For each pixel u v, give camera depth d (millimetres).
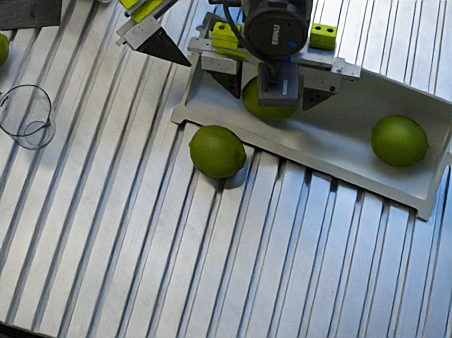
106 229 907
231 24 728
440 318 859
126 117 966
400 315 861
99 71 993
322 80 850
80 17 1027
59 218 914
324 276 881
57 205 920
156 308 881
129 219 913
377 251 904
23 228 909
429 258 888
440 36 1022
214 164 886
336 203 916
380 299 869
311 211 913
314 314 864
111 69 994
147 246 911
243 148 903
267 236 914
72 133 971
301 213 925
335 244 896
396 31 1011
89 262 892
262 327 859
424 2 1030
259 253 906
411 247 894
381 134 894
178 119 955
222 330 858
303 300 871
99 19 1025
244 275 883
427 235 899
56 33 1018
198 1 1034
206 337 856
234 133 903
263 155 942
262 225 907
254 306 869
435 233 912
